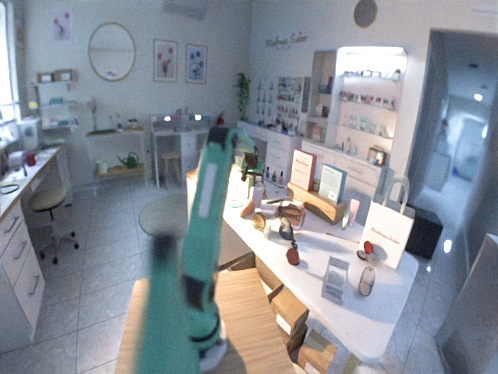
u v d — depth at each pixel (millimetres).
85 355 947
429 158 4047
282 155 3010
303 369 1111
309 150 2747
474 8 1125
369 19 2004
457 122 5242
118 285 1469
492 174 1971
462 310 990
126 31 2550
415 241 2181
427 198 4113
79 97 2409
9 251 777
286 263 815
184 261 496
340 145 2640
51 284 1278
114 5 2329
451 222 3084
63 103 2280
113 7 2330
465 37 1945
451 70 3318
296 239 967
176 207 2695
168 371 100
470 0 1137
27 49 1753
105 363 952
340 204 1129
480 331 790
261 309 742
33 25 1714
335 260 726
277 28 3281
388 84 1985
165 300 143
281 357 585
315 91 2703
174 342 124
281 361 573
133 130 2776
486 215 1816
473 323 863
